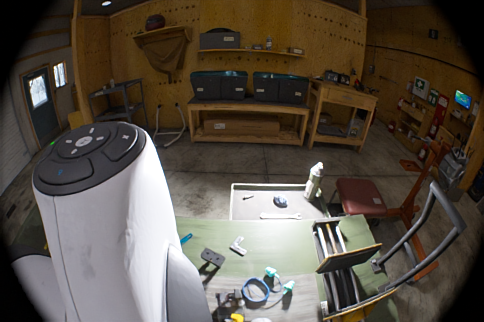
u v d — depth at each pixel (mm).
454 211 153
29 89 1399
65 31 1889
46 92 2044
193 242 608
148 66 2049
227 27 1799
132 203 57
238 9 1638
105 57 1730
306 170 1911
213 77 1869
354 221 685
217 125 2218
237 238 631
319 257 555
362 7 1370
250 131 2281
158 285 58
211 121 2226
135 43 1638
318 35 1797
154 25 1468
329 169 1941
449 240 160
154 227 72
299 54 1846
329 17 1598
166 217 93
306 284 476
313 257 562
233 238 635
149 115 2517
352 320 299
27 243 314
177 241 152
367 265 495
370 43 3574
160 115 2529
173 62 1886
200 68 2138
